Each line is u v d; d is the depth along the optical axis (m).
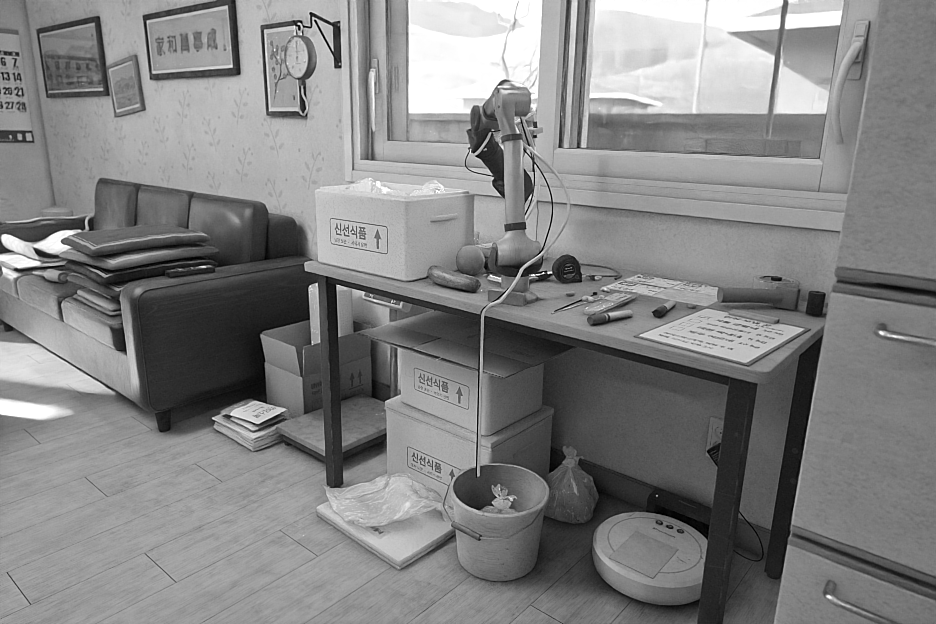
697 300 1.567
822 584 1.024
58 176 4.698
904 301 0.881
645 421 1.980
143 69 3.584
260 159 3.027
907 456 0.914
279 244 2.805
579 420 2.138
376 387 2.779
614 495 2.095
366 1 2.474
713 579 1.278
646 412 1.972
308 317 2.810
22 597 1.605
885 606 0.970
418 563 1.759
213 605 1.591
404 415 2.074
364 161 2.570
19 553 1.767
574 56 2.036
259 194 3.087
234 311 2.534
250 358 2.629
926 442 0.896
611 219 1.925
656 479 1.994
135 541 1.827
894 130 0.852
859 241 0.902
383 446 2.396
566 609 1.602
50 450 2.319
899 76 0.837
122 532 1.866
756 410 1.755
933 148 0.829
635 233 1.884
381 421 2.419
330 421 2.026
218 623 1.535
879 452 0.936
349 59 2.504
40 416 2.582
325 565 1.744
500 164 1.793
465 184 2.246
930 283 0.858
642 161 1.847
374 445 2.402
